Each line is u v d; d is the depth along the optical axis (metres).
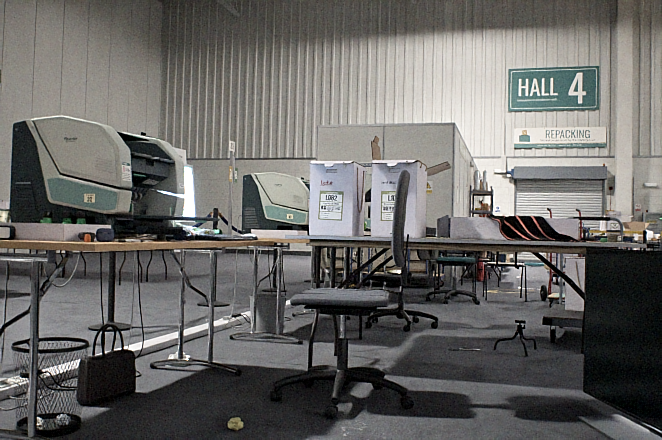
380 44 20.828
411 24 20.579
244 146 21.940
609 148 18.907
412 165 3.535
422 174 3.688
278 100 21.660
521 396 3.174
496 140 19.797
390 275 5.353
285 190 4.965
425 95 20.374
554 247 3.233
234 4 22.214
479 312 6.643
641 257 2.674
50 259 2.188
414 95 20.462
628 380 2.743
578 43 19.220
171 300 7.066
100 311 5.982
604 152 18.969
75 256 16.691
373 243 3.477
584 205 18.994
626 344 2.769
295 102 21.500
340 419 2.719
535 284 10.747
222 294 7.869
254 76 21.910
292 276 11.328
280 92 21.654
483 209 13.298
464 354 4.275
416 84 20.469
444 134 9.969
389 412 2.843
